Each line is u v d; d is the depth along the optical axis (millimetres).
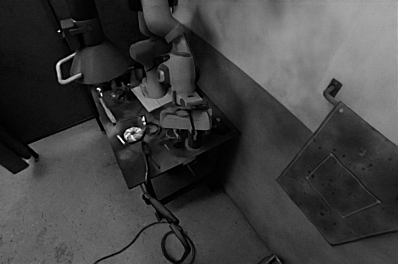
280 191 1109
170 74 692
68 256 1385
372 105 530
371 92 519
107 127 1166
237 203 1722
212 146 1131
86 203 1666
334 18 528
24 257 1353
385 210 519
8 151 1323
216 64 1179
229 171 1610
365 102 544
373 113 535
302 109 773
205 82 1382
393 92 472
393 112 488
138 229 1574
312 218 813
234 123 1268
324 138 627
